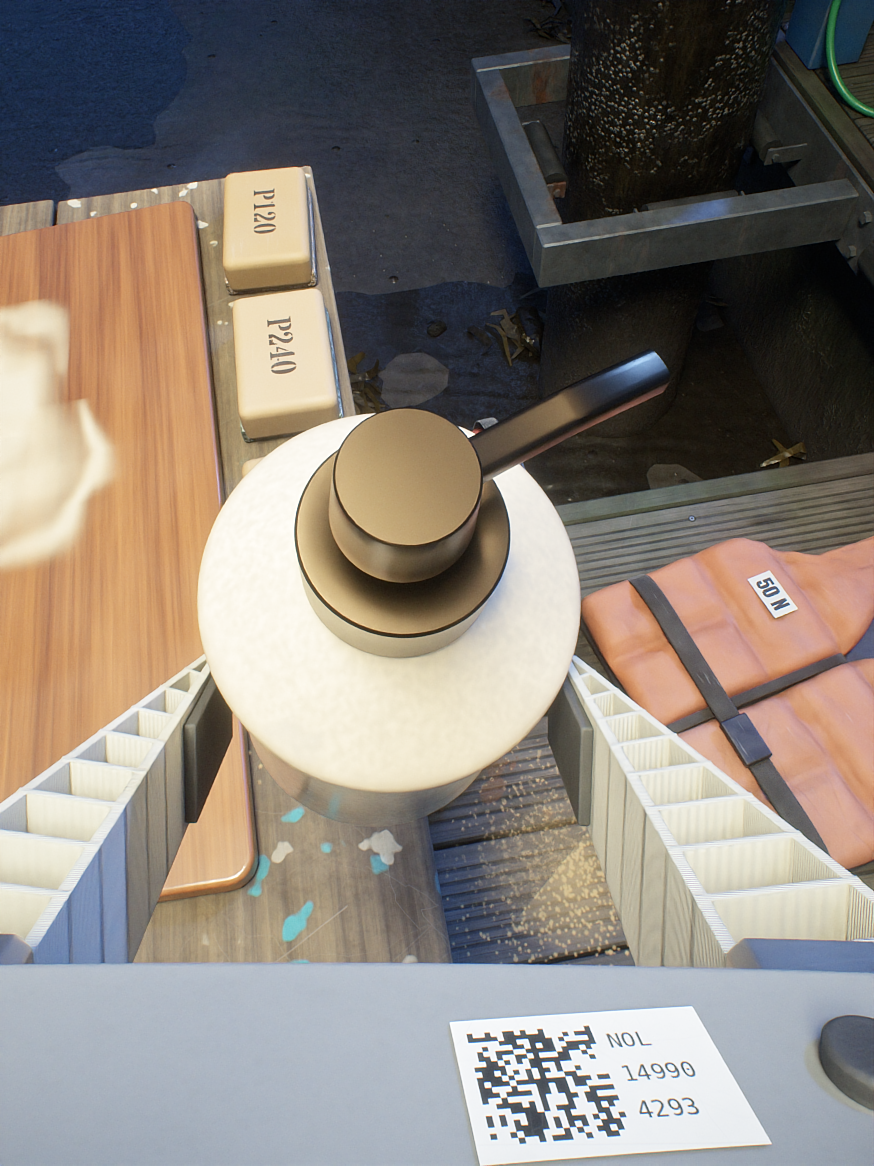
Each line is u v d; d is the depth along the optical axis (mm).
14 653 496
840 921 102
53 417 592
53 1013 63
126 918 119
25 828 121
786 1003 64
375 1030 61
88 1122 55
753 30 1807
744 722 1181
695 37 1787
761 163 2650
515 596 152
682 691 1225
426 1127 54
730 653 1248
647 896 116
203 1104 56
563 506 1502
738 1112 55
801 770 1165
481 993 65
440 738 148
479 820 1222
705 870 109
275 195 683
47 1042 60
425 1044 60
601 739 143
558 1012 63
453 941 1141
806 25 2142
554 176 2114
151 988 65
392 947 417
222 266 689
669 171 2023
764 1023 62
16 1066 59
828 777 1153
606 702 159
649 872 116
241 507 163
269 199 681
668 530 1465
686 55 1816
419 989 65
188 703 153
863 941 86
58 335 635
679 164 2013
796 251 2536
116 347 626
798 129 2164
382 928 422
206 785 157
